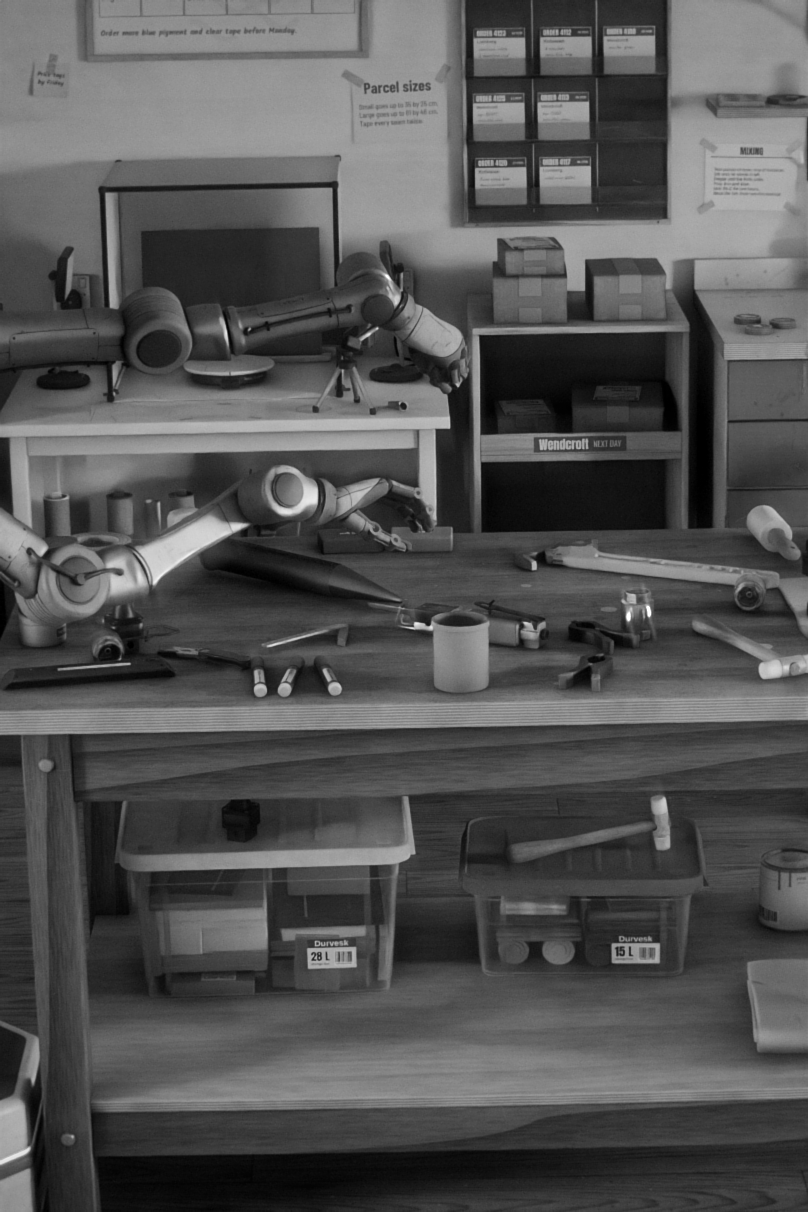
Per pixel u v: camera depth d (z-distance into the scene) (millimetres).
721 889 5768
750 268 6848
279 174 6504
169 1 6709
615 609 4533
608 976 4748
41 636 4389
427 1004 4657
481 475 6984
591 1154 4698
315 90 6772
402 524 7043
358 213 6847
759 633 4400
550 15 6715
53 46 6741
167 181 6432
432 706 4116
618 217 6838
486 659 4161
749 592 4509
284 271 6806
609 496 6999
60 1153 4348
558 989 4703
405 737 4193
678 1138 4361
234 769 4204
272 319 4488
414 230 6859
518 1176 4631
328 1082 4391
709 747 4200
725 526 6388
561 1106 4346
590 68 6729
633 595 4360
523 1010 4628
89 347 4433
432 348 4619
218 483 7014
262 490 4176
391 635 4424
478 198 6807
